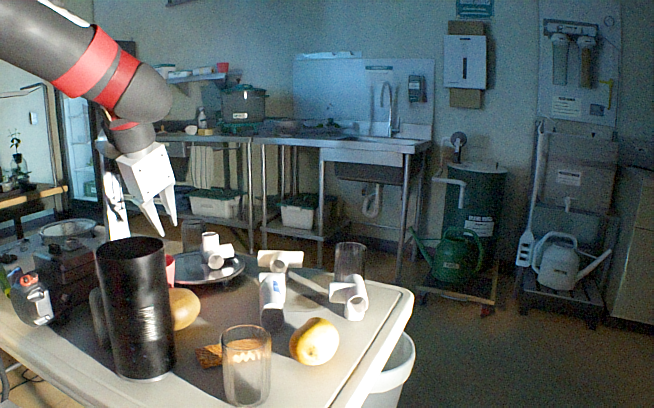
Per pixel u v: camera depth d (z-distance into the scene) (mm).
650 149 1825
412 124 2759
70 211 4573
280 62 3201
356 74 2883
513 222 2550
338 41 2876
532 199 2073
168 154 3381
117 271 543
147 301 567
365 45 2772
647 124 1808
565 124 2153
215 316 800
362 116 2964
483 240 2337
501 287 2481
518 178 2447
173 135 3368
